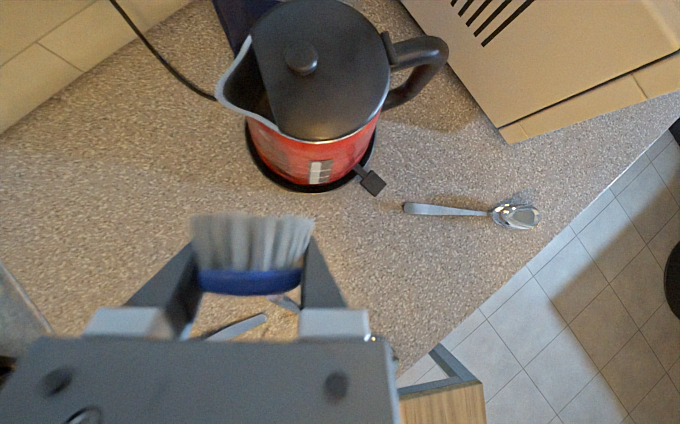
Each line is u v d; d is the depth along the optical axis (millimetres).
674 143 1604
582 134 518
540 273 1473
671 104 544
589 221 1517
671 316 1551
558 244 1491
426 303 473
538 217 471
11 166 415
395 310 467
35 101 413
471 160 492
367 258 466
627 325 1516
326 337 99
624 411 1494
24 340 555
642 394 1510
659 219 1568
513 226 483
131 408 71
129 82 439
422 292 473
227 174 449
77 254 420
